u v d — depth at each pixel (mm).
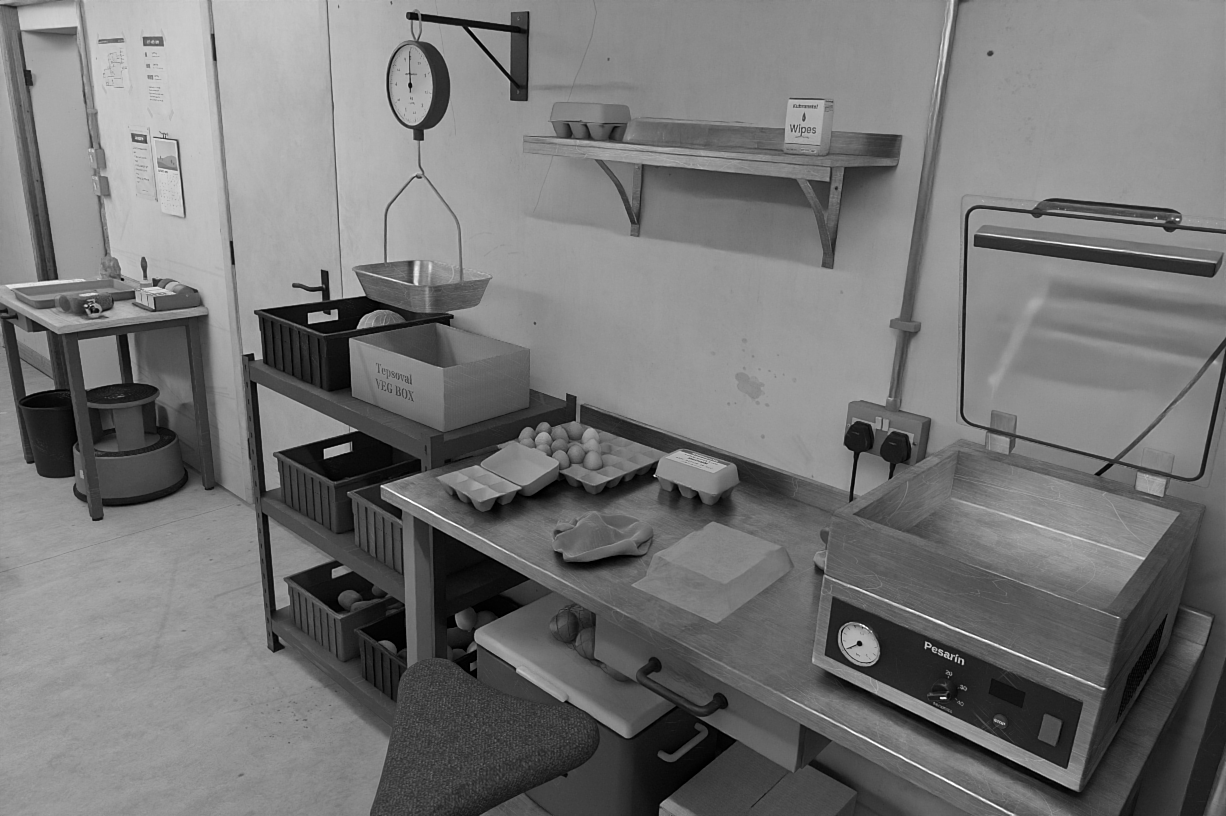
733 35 1744
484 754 1350
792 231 1745
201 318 3680
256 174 3155
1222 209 1272
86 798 2147
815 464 1819
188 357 3852
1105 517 1315
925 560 1110
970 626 1087
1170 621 1293
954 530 1356
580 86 2036
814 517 1768
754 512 1778
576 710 1444
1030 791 1062
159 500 3721
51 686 2540
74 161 4733
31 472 3932
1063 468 1388
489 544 1607
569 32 2026
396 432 2020
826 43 1619
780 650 1321
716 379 1945
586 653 1836
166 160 3564
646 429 2086
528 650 1886
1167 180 1309
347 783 2232
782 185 1739
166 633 2813
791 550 1628
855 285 1678
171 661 2676
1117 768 1108
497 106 2234
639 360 2086
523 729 1398
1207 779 796
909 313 1595
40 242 4708
